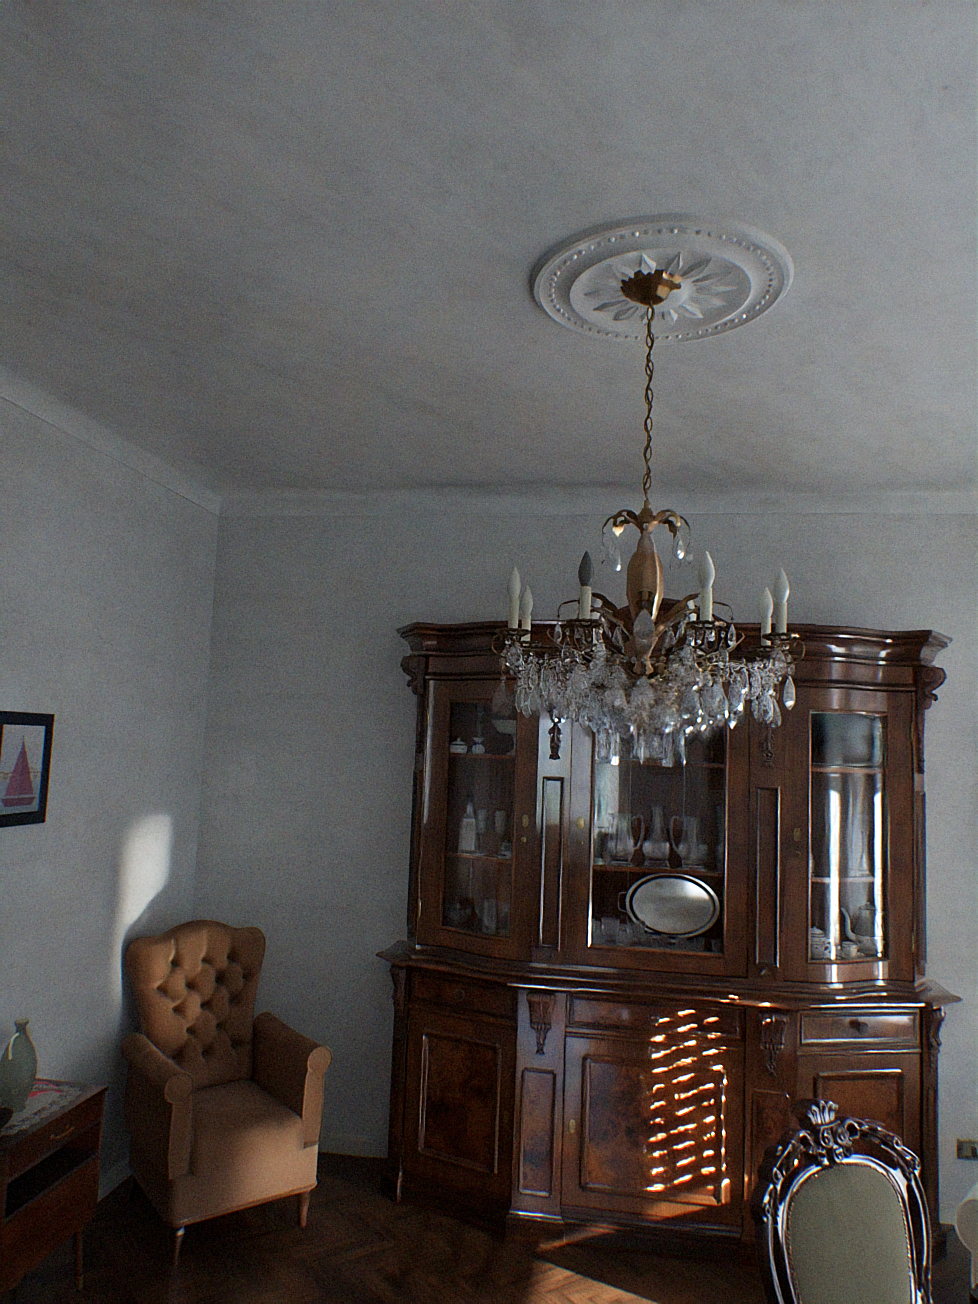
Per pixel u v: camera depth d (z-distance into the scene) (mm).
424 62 1653
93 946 3695
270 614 4588
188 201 2113
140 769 4011
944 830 3985
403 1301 3156
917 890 3703
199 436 3777
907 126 1773
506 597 4401
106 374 3157
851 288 2392
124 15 1571
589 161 1915
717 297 2438
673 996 3556
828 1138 2157
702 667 2176
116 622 3806
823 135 1808
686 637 2074
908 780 3737
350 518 4569
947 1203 3836
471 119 1800
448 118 1799
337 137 1868
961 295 2407
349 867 4397
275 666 4557
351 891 4385
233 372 3098
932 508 4118
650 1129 3565
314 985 4370
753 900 3632
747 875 3654
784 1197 2062
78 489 3534
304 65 1672
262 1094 3795
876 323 2579
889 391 3052
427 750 4073
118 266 2420
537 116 1784
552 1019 3647
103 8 1557
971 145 1821
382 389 3199
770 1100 3487
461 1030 3810
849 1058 3547
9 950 3204
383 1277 3293
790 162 1894
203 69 1691
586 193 2026
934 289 2382
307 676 4525
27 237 2294
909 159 1870
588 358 2882
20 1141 2788
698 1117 3541
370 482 4357
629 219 2114
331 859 4416
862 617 4126
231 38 1614
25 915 3283
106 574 3729
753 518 4247
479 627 3911
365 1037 4306
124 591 3859
